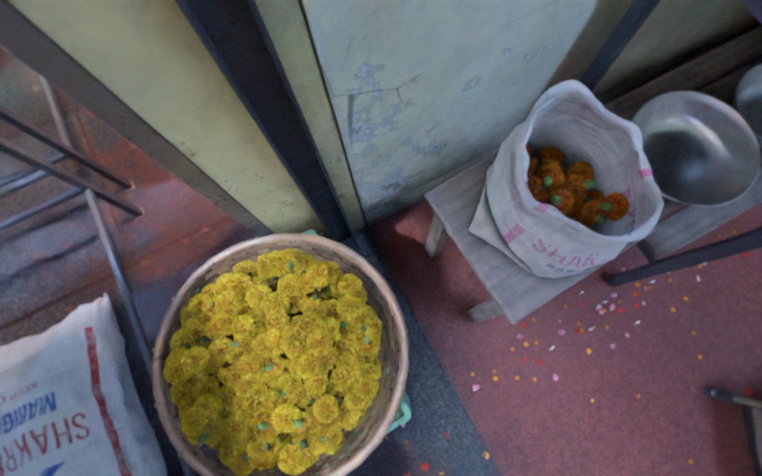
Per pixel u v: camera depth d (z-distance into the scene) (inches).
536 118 26.94
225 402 28.86
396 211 49.30
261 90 19.83
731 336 45.48
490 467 42.32
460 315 46.52
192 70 17.05
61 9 12.69
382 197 42.42
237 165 24.71
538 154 31.39
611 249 22.75
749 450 42.47
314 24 18.02
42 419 36.49
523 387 44.41
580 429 43.23
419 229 49.26
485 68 28.88
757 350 45.05
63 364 39.20
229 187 26.46
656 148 40.50
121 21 13.89
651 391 44.11
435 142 36.32
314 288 31.21
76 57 14.23
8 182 41.31
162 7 14.14
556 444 42.89
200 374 28.35
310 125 24.70
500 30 25.54
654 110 39.53
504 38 26.59
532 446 42.87
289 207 33.58
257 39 17.06
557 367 44.90
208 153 22.37
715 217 38.63
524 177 22.53
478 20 23.53
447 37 23.54
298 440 29.80
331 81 22.01
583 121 25.69
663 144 40.60
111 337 44.09
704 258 32.66
